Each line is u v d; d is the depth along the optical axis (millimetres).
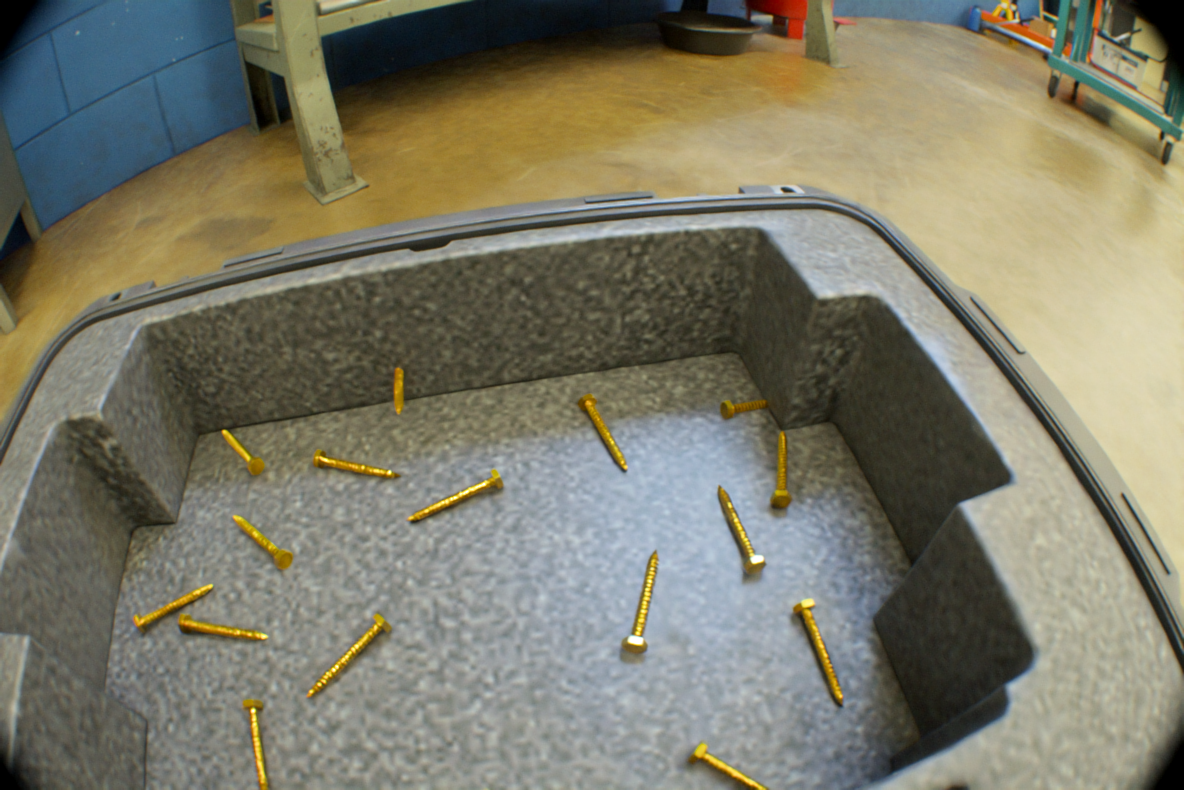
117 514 300
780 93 1065
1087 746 128
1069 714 139
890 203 724
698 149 821
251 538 319
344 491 346
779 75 1176
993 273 614
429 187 744
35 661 157
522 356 392
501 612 293
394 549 318
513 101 997
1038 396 241
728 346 422
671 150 816
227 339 330
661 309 387
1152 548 175
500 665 273
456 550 319
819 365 338
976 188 798
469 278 343
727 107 974
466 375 393
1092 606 167
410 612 292
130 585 289
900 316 291
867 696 252
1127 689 138
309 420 386
